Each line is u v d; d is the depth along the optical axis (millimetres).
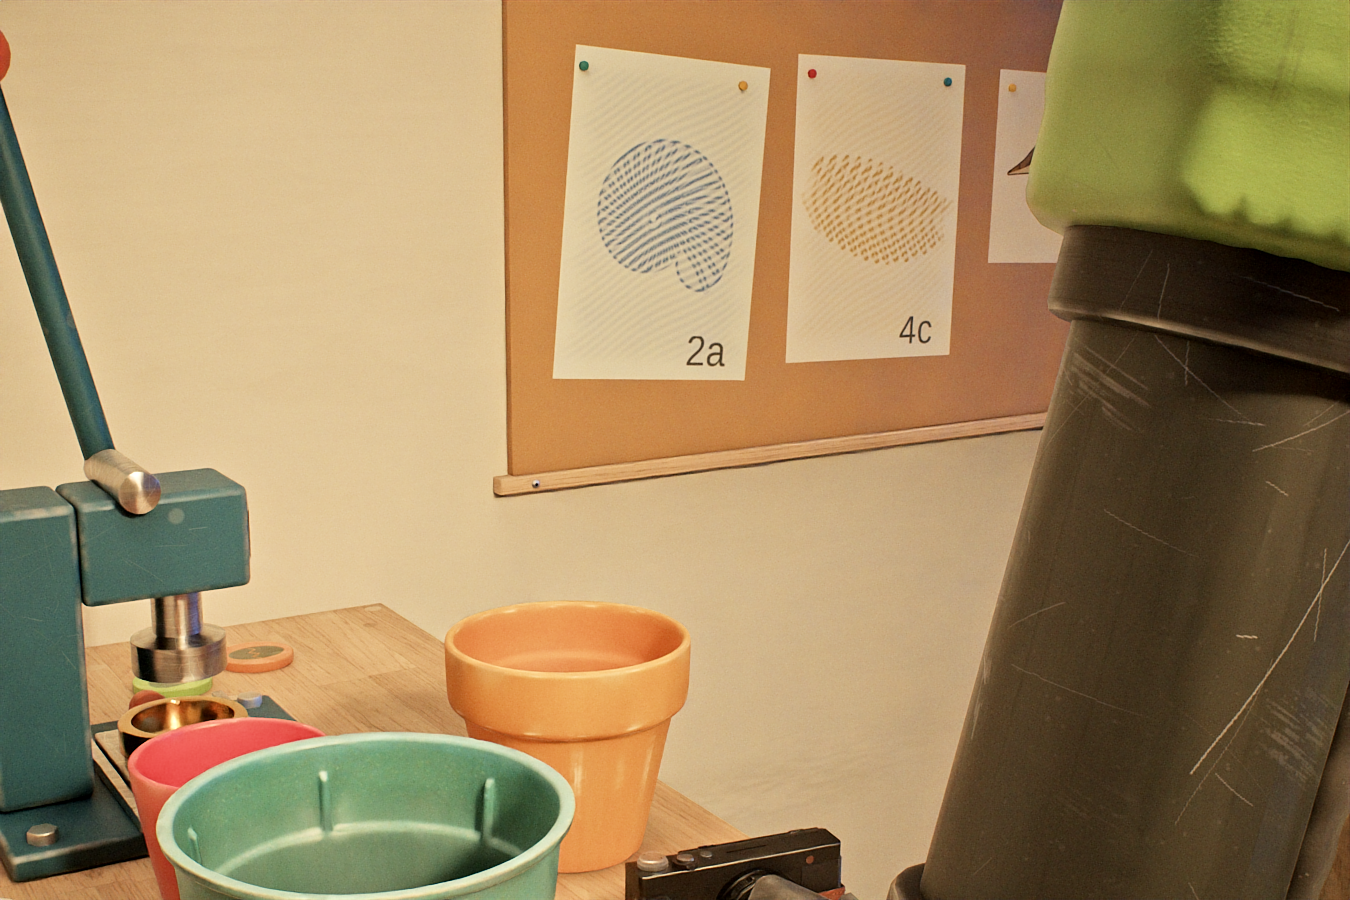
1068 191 147
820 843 868
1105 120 144
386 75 1441
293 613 1479
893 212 1727
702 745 1732
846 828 1853
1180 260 140
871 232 1717
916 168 1733
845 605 1799
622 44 1538
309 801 744
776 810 1797
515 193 1508
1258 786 143
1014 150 1796
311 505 1472
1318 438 140
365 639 1408
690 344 1628
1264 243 135
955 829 155
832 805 1837
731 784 1760
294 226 1422
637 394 1609
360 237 1454
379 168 1452
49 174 1313
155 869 888
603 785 959
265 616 1467
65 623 1013
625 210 1567
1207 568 141
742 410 1674
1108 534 145
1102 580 145
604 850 978
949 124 1745
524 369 1543
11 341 1319
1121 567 144
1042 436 158
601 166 1546
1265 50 132
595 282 1563
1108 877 144
